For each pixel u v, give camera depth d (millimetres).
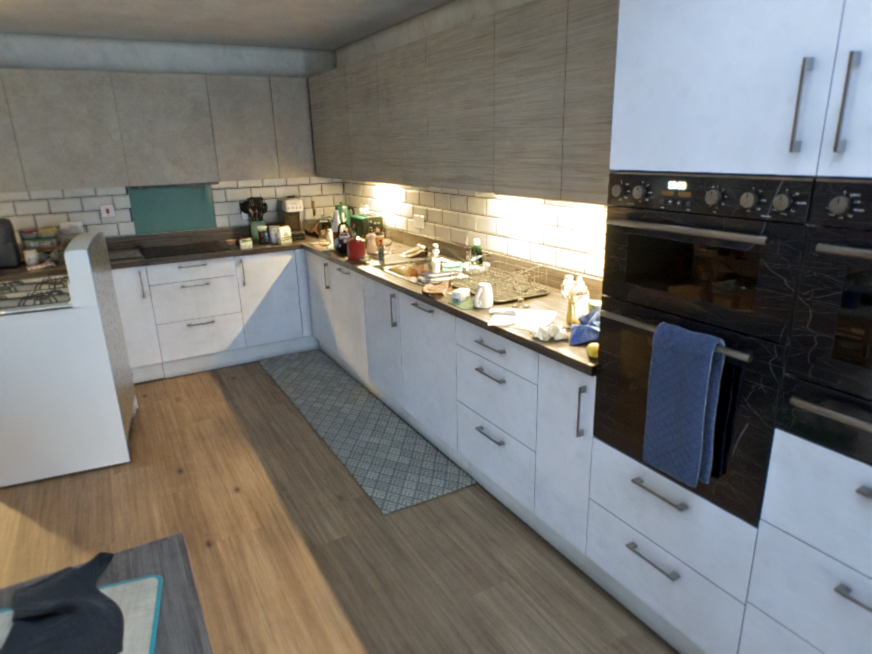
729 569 1624
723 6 1372
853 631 1354
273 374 4382
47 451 3025
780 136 1309
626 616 2085
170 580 1020
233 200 4812
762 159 1353
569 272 2845
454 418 2890
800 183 1287
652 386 1650
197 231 4722
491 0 3036
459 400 2814
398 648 1977
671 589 1826
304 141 4600
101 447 3123
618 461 1935
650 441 1691
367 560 2401
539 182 2362
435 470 3040
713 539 1654
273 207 4982
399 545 2486
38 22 3583
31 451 2995
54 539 2585
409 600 2185
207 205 4722
